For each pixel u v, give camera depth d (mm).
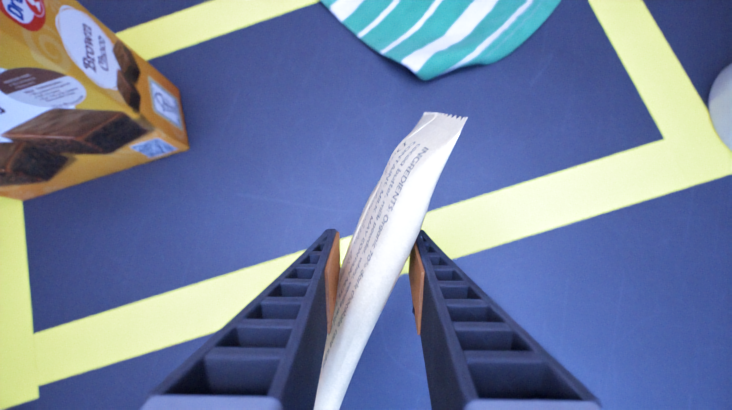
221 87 305
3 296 281
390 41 294
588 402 54
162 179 291
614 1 291
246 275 268
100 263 280
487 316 82
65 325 272
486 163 272
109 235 285
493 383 65
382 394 243
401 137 282
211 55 313
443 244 261
